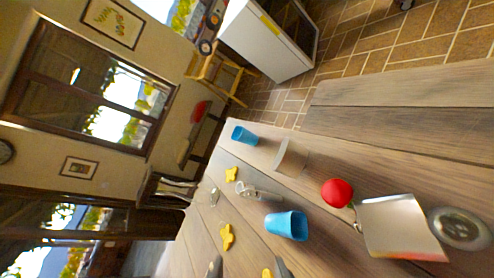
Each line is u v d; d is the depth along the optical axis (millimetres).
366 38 1290
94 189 2191
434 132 513
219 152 925
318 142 470
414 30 1050
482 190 240
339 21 1566
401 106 604
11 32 1601
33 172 1882
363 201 325
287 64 1639
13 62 1672
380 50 1174
